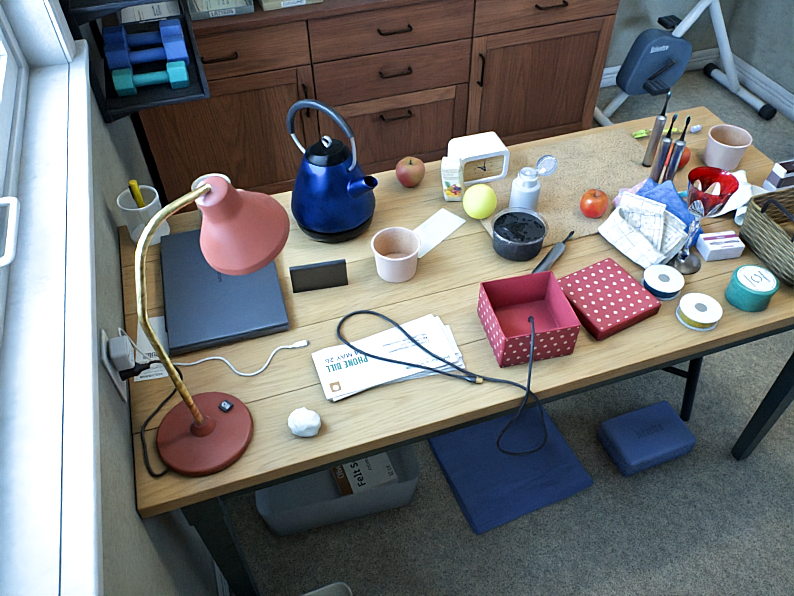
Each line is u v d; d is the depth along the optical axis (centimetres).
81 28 165.2
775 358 213.3
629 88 293.7
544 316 125.3
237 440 105.7
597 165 158.4
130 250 139.6
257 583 165.6
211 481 102.8
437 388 114.6
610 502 179.8
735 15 328.7
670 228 136.0
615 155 161.2
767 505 178.9
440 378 116.0
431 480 184.6
